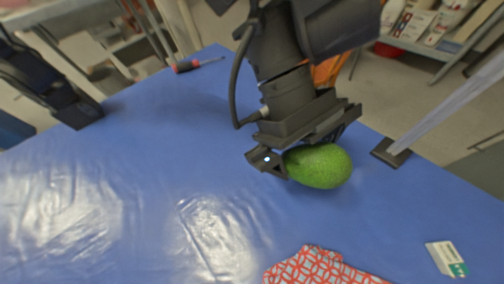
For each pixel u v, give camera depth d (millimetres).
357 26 100
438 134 1176
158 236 306
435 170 307
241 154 377
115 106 526
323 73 955
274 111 168
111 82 1127
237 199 324
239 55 127
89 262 298
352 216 285
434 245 238
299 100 152
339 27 103
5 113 1546
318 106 161
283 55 131
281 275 229
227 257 276
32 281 293
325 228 280
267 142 171
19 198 388
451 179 296
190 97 504
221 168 364
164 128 449
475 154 688
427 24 1220
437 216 270
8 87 2321
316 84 930
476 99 1288
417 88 1417
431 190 291
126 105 522
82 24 936
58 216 352
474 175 576
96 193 370
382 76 1543
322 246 268
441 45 1264
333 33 106
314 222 287
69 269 296
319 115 166
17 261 314
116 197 358
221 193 335
